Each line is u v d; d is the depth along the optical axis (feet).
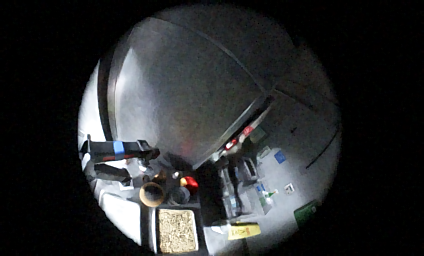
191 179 1.701
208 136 1.587
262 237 1.915
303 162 2.504
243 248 1.950
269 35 0.505
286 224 1.560
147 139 1.355
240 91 1.103
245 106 1.288
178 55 0.667
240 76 0.949
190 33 0.507
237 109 1.304
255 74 0.941
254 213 2.598
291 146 3.355
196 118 1.286
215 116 1.324
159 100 0.974
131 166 1.291
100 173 0.329
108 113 0.785
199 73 0.865
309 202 1.322
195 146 1.711
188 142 1.599
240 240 2.508
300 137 3.013
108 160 0.404
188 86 0.948
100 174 0.329
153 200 0.894
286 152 3.510
